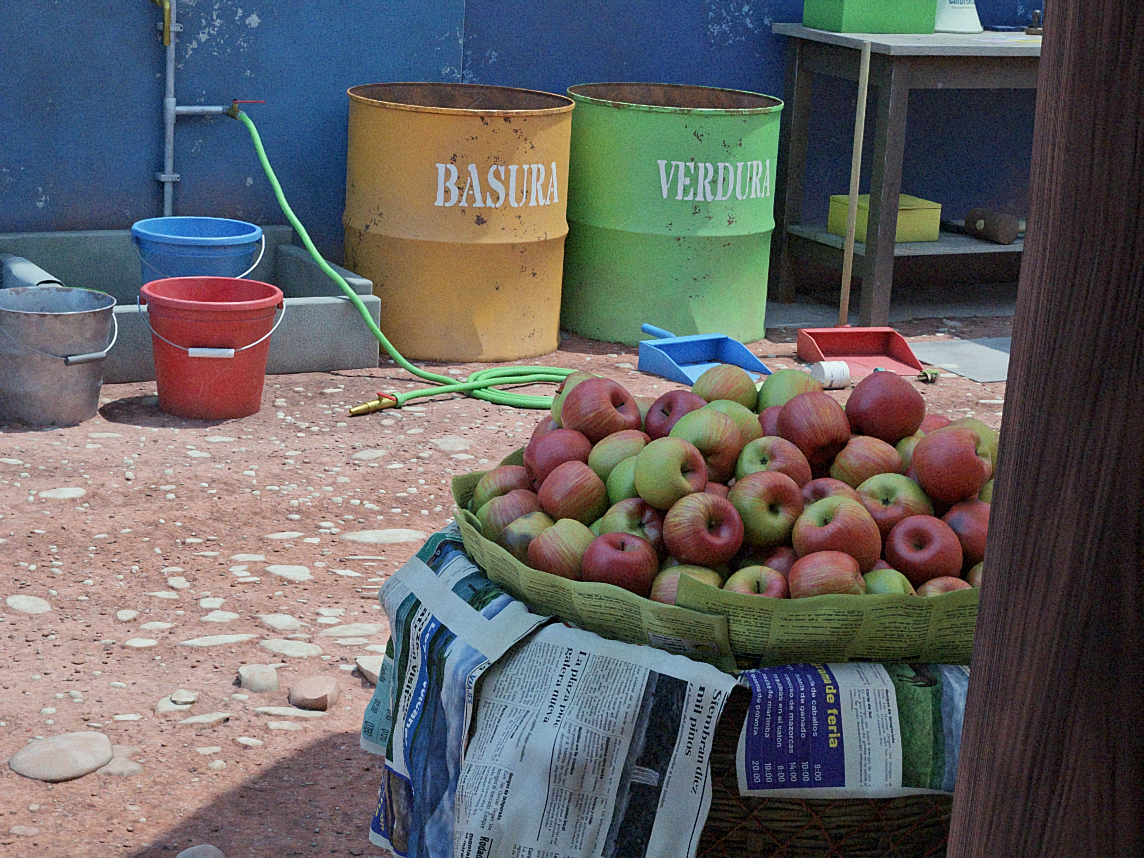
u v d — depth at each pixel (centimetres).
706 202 602.9
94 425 506.7
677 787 226.8
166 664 371.7
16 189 581.3
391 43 617.8
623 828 229.4
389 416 528.2
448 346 581.3
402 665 251.9
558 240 592.1
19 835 307.3
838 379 575.7
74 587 404.2
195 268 554.5
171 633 384.5
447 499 469.5
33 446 487.4
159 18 587.9
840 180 692.5
